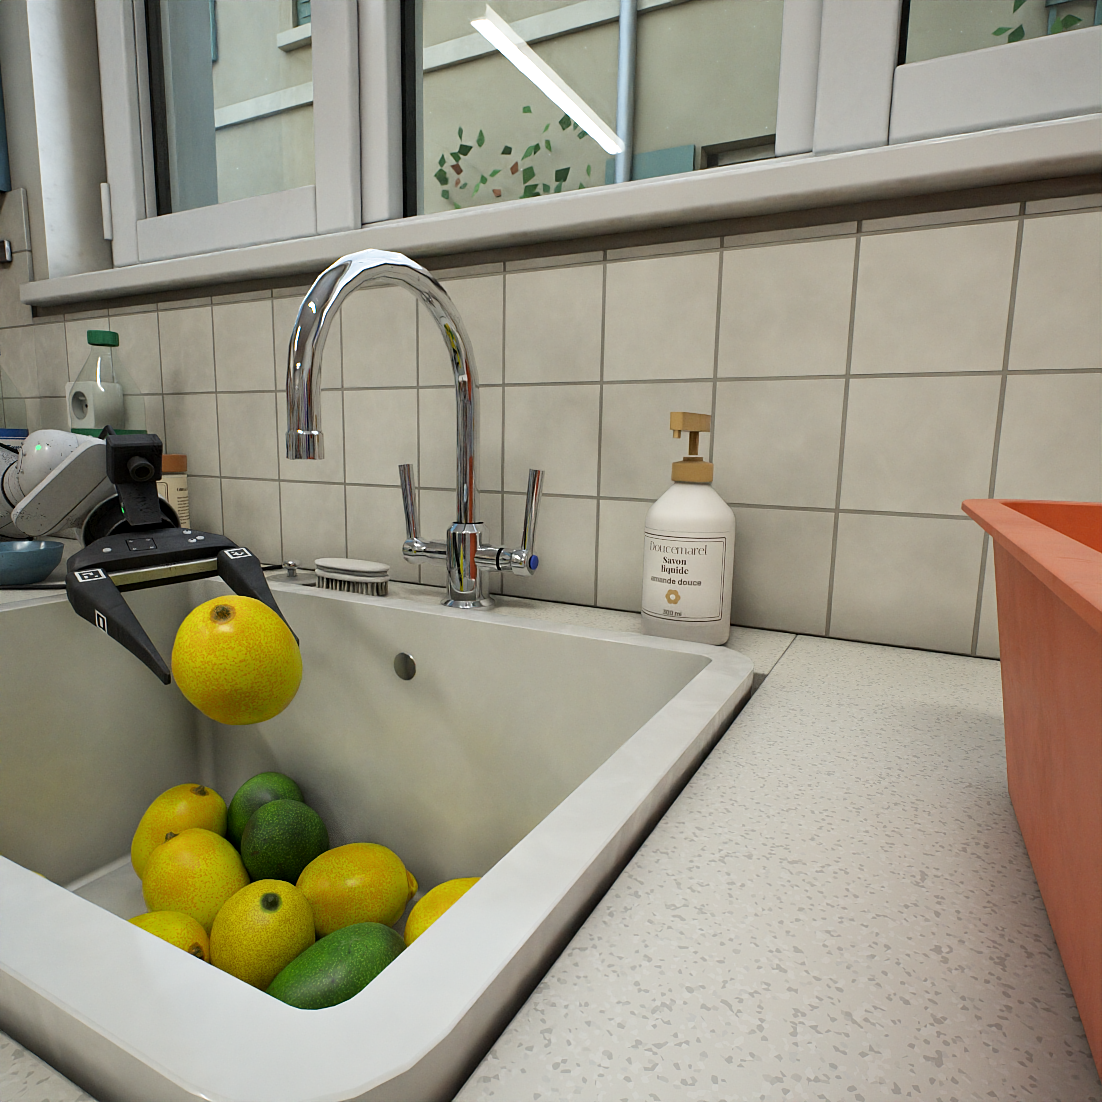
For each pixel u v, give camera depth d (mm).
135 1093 167
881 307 557
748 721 416
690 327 627
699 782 338
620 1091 175
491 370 725
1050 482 521
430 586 793
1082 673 168
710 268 613
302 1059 163
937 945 229
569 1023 195
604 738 537
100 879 655
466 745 598
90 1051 174
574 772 552
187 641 417
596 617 664
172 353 946
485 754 590
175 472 851
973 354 533
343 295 505
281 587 692
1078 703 174
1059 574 130
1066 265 500
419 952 199
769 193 563
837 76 621
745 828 298
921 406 553
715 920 239
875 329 560
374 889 560
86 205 1100
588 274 664
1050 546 166
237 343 887
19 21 1019
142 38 1054
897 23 599
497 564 665
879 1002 205
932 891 257
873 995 207
